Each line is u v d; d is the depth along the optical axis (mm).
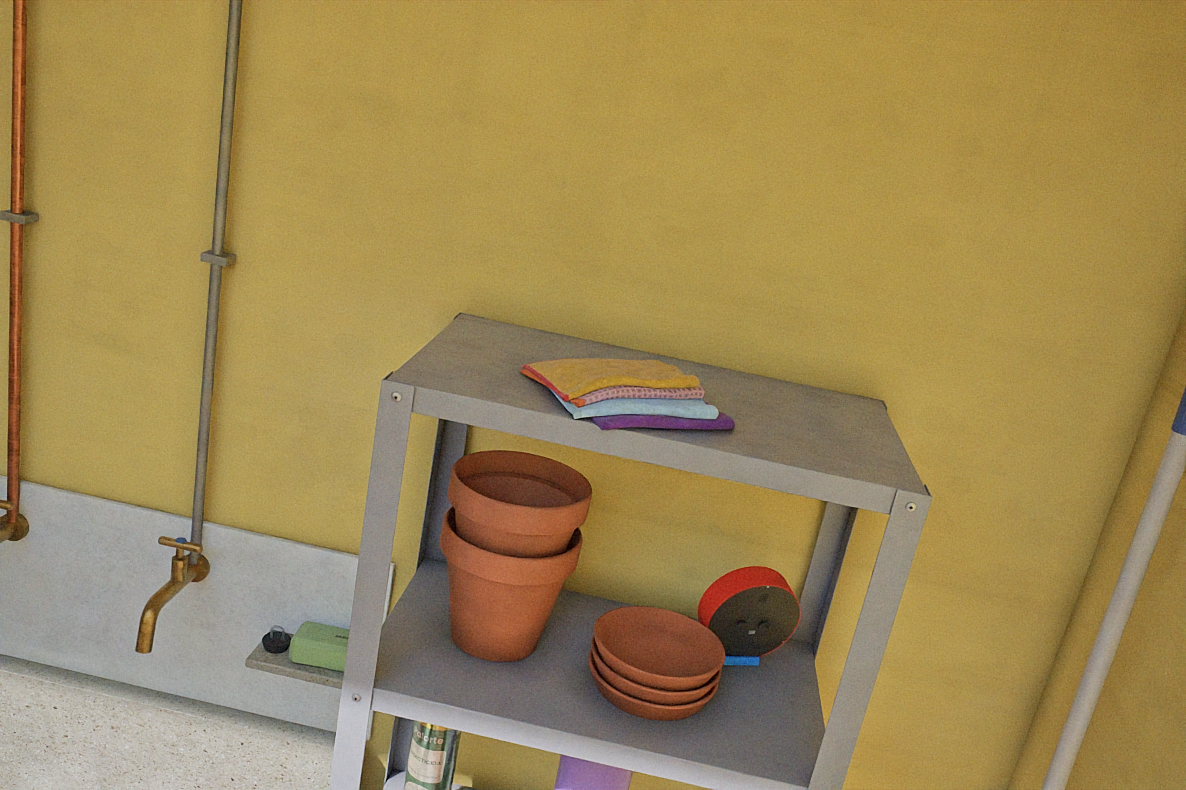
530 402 1078
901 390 1349
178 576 1470
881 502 1039
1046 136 1241
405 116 1324
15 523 1539
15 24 1322
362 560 1124
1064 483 1359
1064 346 1309
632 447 1053
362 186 1357
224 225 1372
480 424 1066
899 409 1357
